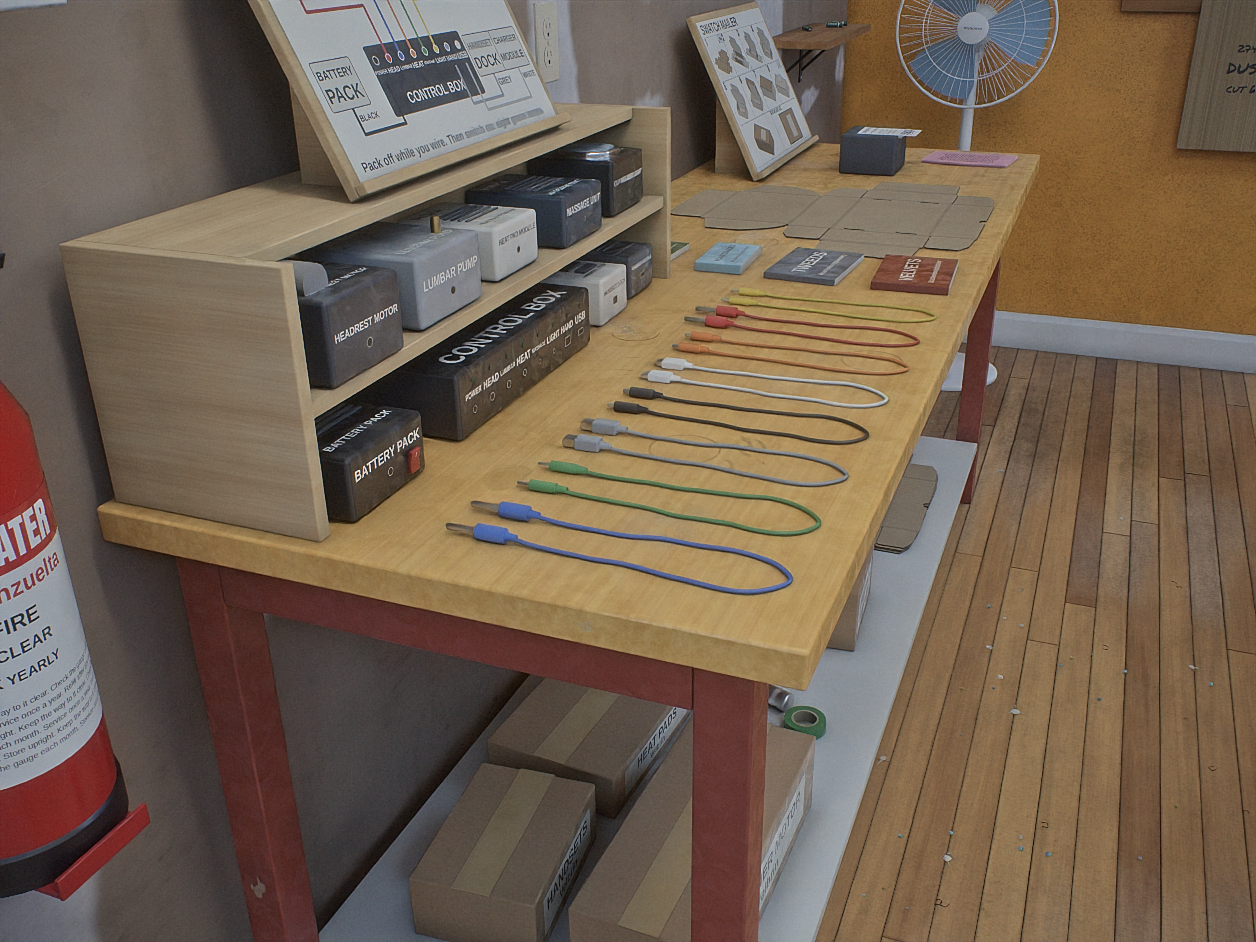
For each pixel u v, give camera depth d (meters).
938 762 1.945
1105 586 2.443
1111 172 3.475
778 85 2.539
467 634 0.998
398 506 1.044
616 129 1.623
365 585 0.964
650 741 1.672
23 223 0.962
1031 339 3.750
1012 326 3.756
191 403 0.976
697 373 1.336
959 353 3.687
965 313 1.524
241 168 1.193
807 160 2.478
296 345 0.916
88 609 1.089
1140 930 1.620
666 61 2.241
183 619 1.211
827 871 1.510
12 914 1.058
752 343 1.416
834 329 1.471
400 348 1.055
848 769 1.689
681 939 1.260
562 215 1.357
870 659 1.936
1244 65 3.199
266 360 0.927
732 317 1.516
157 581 1.168
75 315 0.985
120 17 1.023
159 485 1.030
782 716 1.802
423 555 0.963
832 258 1.735
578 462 1.123
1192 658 2.204
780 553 0.958
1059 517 2.722
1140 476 2.913
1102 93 3.401
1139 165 3.440
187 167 1.123
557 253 1.364
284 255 0.964
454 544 0.979
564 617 0.899
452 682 1.794
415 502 1.051
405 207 1.120
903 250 1.797
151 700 1.185
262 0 1.036
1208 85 3.249
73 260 0.961
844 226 1.940
